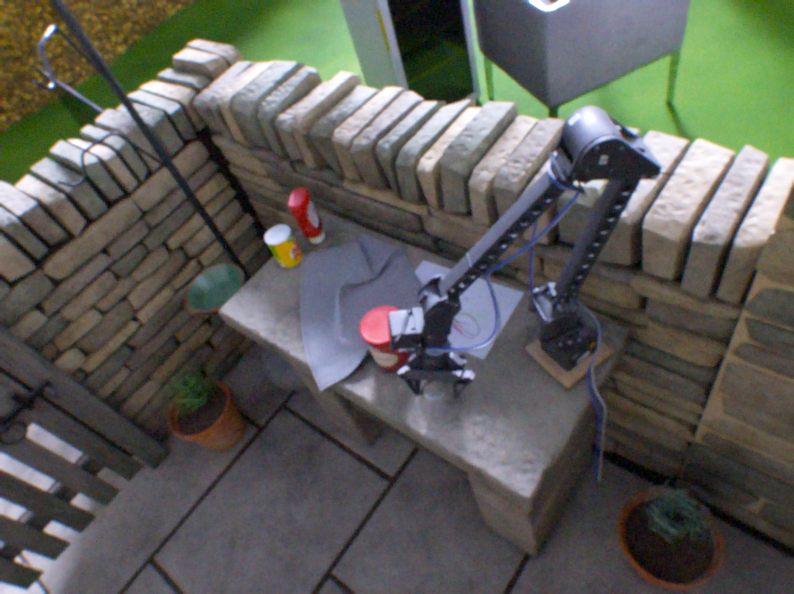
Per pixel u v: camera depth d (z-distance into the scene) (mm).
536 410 1168
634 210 1046
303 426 2197
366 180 1529
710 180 1058
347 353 1374
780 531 1536
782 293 961
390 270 1517
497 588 1682
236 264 1939
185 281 2125
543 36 2262
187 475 2188
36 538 1939
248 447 2206
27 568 1953
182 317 2167
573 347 1141
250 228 2271
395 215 1550
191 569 1951
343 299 1476
